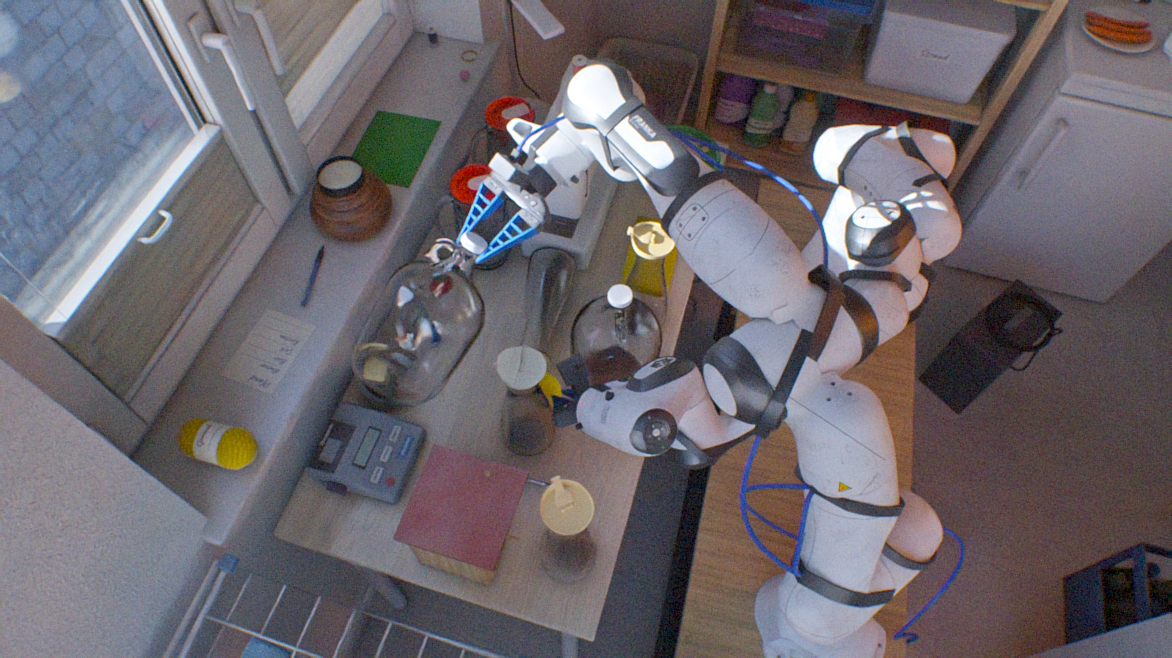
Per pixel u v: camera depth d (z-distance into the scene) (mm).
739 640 1238
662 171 879
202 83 1097
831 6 2124
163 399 1187
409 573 1264
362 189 1359
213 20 1108
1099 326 2438
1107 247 2245
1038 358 2370
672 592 1831
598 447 1391
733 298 843
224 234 1252
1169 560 2022
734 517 1351
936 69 2200
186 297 1195
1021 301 2123
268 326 1314
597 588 1254
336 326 1316
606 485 1351
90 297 995
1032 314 2099
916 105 2270
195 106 1140
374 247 1411
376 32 1575
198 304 1219
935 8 2097
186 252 1168
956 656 1891
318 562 1573
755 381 819
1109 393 2303
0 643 788
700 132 1749
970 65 2155
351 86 1508
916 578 1997
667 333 1526
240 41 1147
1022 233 2303
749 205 863
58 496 822
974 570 2009
